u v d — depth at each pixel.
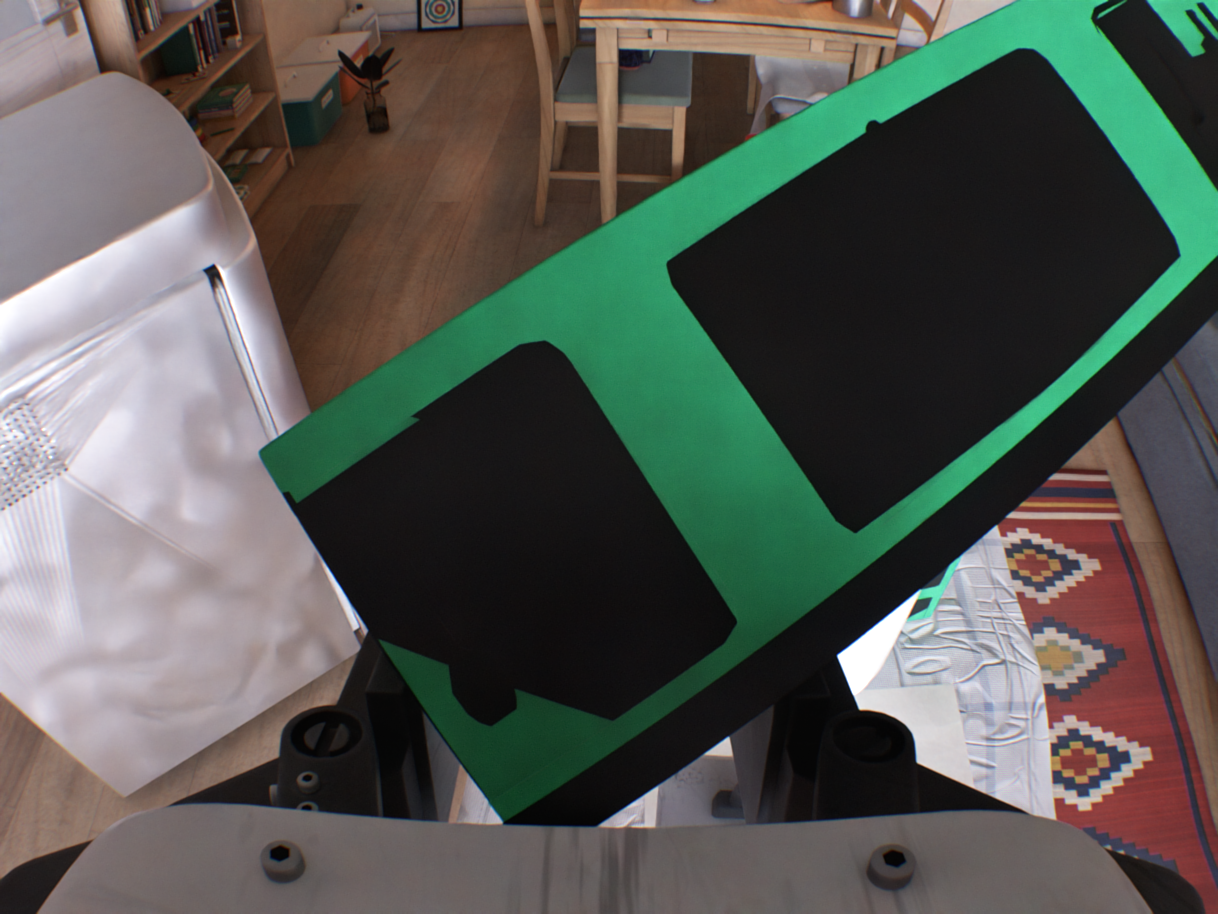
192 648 1.196
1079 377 0.079
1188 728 1.359
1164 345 0.081
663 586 0.073
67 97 1.156
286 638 1.340
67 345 0.817
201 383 0.968
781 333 0.077
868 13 1.920
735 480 0.075
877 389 0.077
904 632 0.557
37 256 0.787
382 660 0.109
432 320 2.235
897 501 0.076
